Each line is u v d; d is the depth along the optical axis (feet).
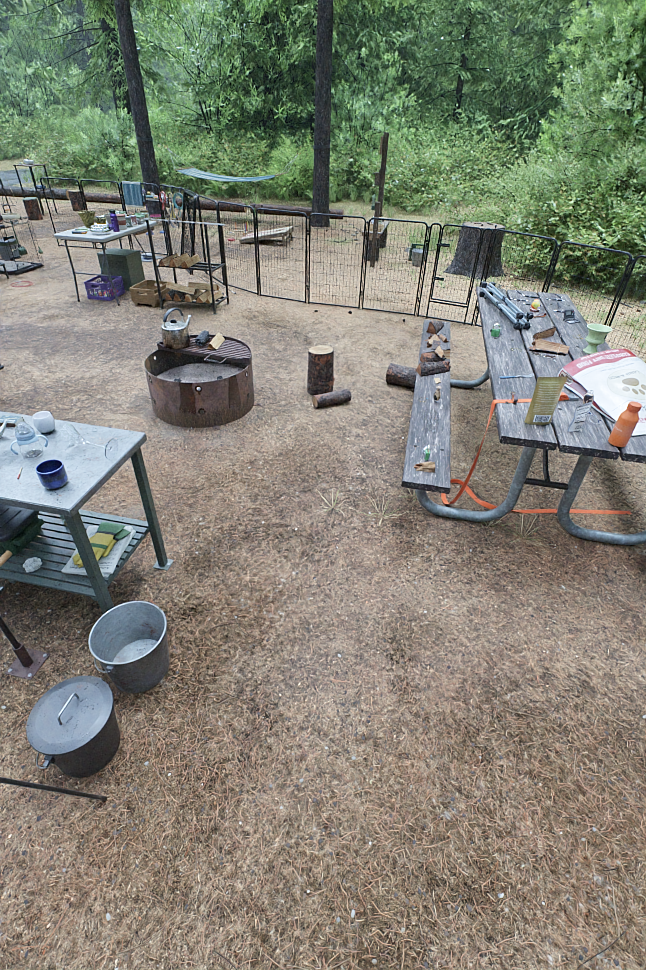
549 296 12.370
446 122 44.536
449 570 7.914
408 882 4.635
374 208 23.245
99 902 4.448
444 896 4.559
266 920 4.383
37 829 4.886
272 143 44.359
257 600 7.306
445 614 7.204
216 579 7.615
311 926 4.360
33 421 6.203
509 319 10.765
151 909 4.420
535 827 5.034
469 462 10.502
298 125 46.062
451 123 44.766
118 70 44.139
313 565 7.920
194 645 6.649
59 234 17.110
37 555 6.731
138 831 4.899
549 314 11.196
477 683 6.322
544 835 4.979
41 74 69.660
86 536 5.625
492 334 9.832
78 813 5.009
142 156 33.547
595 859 4.828
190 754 5.508
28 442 5.735
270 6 39.184
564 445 6.513
